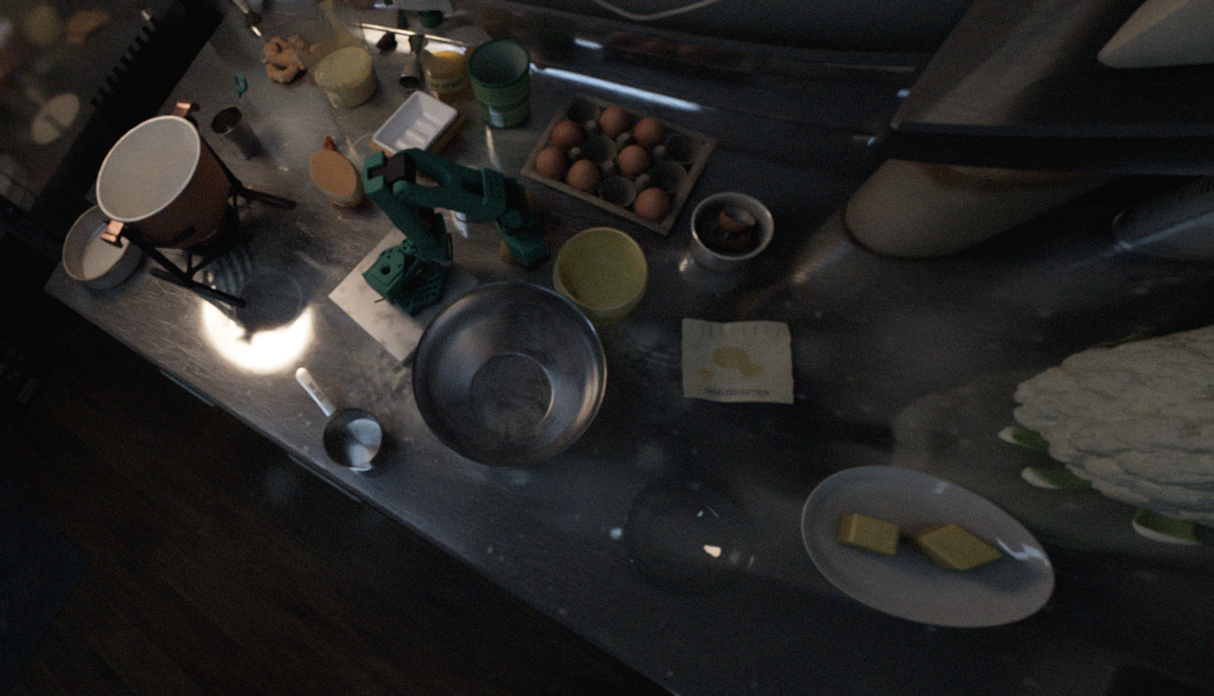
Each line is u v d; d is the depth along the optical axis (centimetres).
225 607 177.5
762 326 62.5
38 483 225.7
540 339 73.8
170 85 134.7
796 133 67.3
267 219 102.2
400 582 157.5
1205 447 40.2
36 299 258.1
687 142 71.8
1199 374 41.1
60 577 207.4
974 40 27.1
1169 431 41.0
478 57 82.2
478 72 84.2
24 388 232.6
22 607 210.9
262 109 110.8
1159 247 51.5
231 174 101.4
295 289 95.4
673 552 61.0
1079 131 24.7
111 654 189.3
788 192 65.9
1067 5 26.2
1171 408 41.3
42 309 254.3
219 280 102.7
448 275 82.8
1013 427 50.1
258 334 95.9
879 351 57.2
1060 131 24.9
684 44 68.5
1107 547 47.8
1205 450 40.3
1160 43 22.7
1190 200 49.4
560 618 64.6
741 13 64.5
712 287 67.3
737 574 57.3
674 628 58.5
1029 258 54.8
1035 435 49.8
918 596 50.0
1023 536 48.3
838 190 63.4
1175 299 50.9
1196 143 23.7
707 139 69.5
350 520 169.3
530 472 71.6
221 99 116.6
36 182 120.9
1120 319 51.5
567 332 70.0
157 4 121.9
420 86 96.6
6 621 212.1
